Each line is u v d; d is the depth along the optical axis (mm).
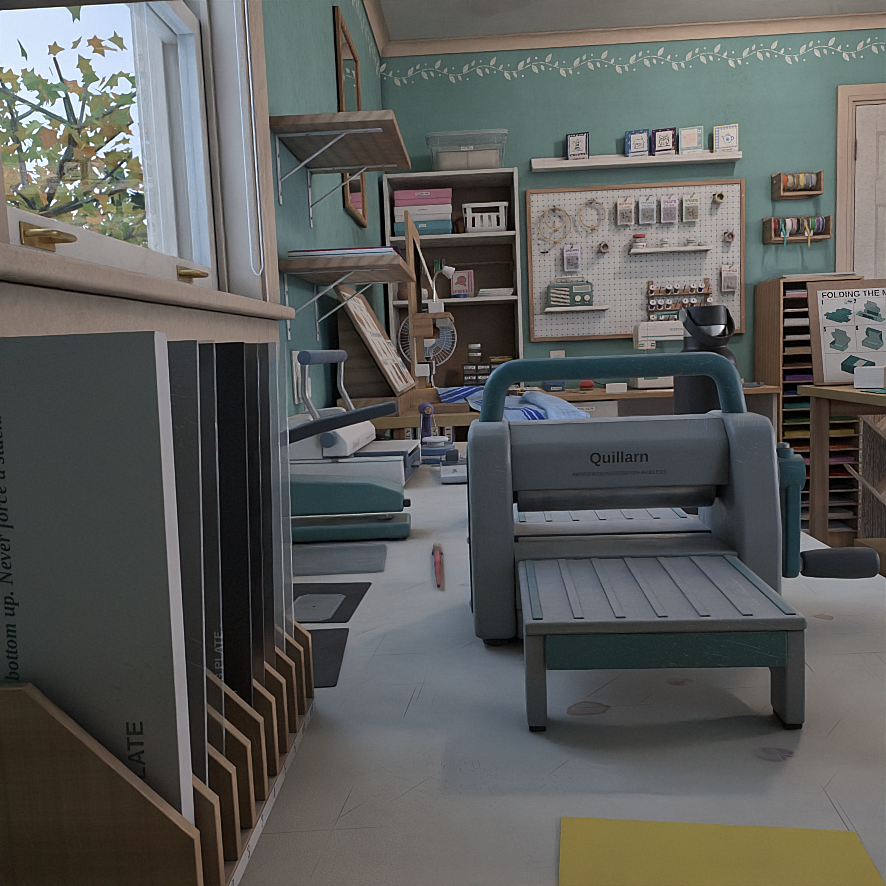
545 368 680
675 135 3956
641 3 3666
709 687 562
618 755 475
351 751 493
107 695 328
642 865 374
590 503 684
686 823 405
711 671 589
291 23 1975
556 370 679
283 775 461
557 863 379
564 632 493
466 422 2170
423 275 4131
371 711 547
